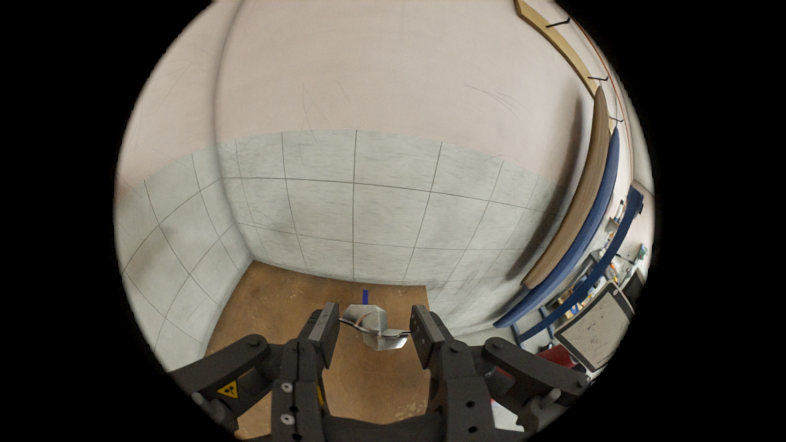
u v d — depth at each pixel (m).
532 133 0.217
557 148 0.219
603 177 0.147
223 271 0.280
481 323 0.812
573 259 0.308
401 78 0.195
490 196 0.303
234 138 0.227
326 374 0.205
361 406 0.145
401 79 0.196
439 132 0.242
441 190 0.299
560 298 0.833
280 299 0.347
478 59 0.158
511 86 0.173
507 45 0.119
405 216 0.331
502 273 0.464
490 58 0.150
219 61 0.100
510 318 0.575
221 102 0.171
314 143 0.252
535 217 0.332
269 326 0.266
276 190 0.299
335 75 0.190
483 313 0.685
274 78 0.176
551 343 0.497
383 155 0.266
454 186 0.294
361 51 0.167
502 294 0.570
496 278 0.479
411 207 0.320
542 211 0.320
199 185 0.197
